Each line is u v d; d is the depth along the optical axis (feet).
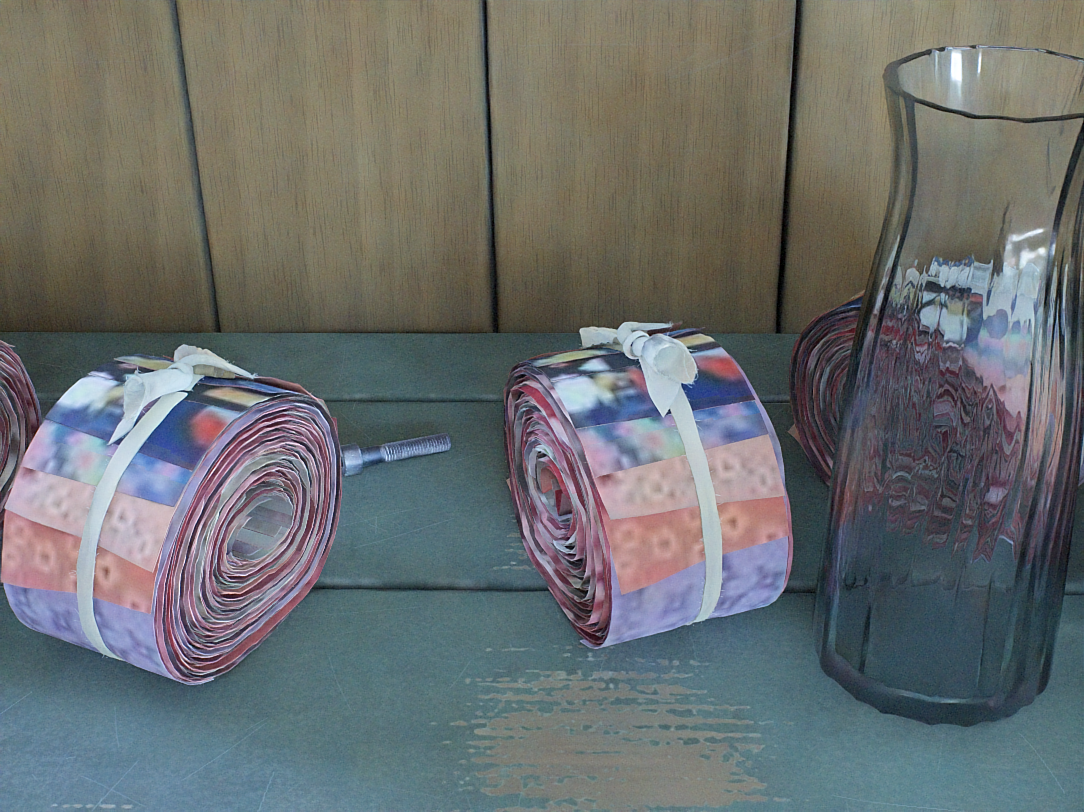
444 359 2.410
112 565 1.646
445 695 1.740
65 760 1.662
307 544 1.860
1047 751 1.646
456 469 2.140
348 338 2.476
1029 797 1.590
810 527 2.006
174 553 1.629
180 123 2.355
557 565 1.840
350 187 2.393
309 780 1.629
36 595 1.709
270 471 1.783
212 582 1.699
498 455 2.169
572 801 1.596
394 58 2.289
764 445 1.726
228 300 2.497
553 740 1.673
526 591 1.903
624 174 2.363
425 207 2.404
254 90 2.321
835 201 2.373
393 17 2.259
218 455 1.667
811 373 2.014
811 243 2.409
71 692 1.756
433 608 1.875
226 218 2.426
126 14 2.273
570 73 2.288
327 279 2.472
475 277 2.461
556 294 2.467
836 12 2.230
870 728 1.682
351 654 1.804
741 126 2.318
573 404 1.712
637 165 2.355
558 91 2.302
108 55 2.304
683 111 2.310
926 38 2.243
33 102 2.345
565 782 1.619
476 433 2.220
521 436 1.885
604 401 1.720
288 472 1.809
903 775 1.620
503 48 2.273
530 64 2.283
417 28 2.265
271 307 2.501
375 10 2.255
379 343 2.459
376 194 2.397
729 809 1.583
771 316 2.474
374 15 2.258
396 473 2.134
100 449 1.688
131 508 1.645
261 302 2.497
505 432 1.953
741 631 1.827
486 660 1.791
